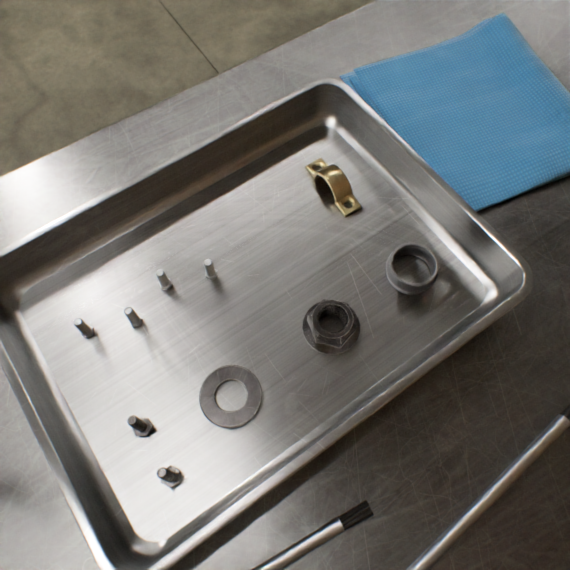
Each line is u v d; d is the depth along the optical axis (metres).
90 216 0.366
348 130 0.425
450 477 0.318
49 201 0.405
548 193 0.406
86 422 0.330
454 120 0.430
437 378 0.344
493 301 0.362
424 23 0.488
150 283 0.371
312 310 0.356
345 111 0.418
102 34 1.766
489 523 0.307
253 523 0.308
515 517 0.309
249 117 0.395
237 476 0.316
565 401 0.338
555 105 0.428
